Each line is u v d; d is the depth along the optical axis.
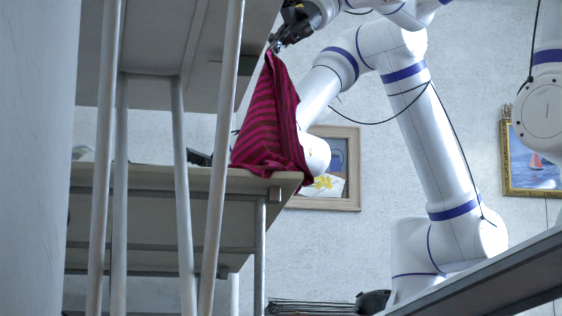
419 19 2.735
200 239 2.859
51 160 0.757
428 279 3.319
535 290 2.875
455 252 3.257
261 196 2.394
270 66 2.479
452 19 5.608
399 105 3.204
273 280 5.029
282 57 5.355
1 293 0.491
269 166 2.318
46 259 0.753
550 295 2.857
